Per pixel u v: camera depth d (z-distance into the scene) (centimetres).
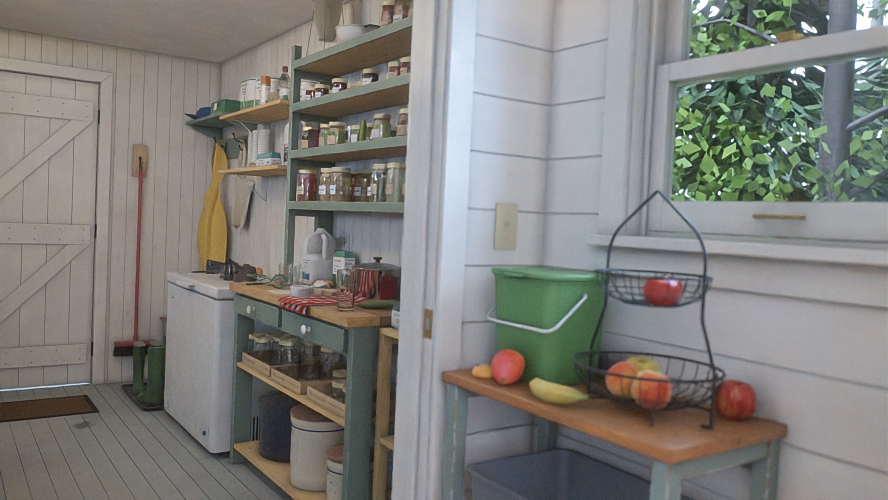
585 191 177.7
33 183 466.6
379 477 253.6
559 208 185.1
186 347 392.2
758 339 139.6
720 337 146.4
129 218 499.5
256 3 372.3
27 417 408.2
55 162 473.1
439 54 170.8
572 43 182.3
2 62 450.6
